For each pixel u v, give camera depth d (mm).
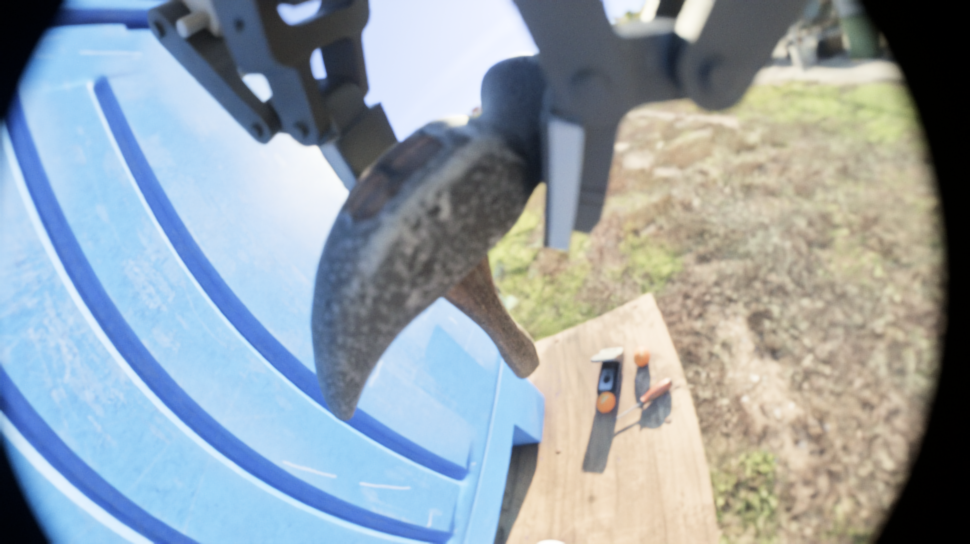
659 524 200
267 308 193
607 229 1888
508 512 395
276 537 98
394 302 58
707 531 137
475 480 289
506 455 371
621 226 1738
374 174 53
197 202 152
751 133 1051
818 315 331
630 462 326
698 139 1620
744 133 1116
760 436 347
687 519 174
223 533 70
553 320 1615
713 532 130
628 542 209
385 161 54
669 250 1246
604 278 1526
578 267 1826
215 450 105
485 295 99
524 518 364
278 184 242
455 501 248
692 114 2008
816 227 425
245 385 148
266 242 212
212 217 165
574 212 55
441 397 319
